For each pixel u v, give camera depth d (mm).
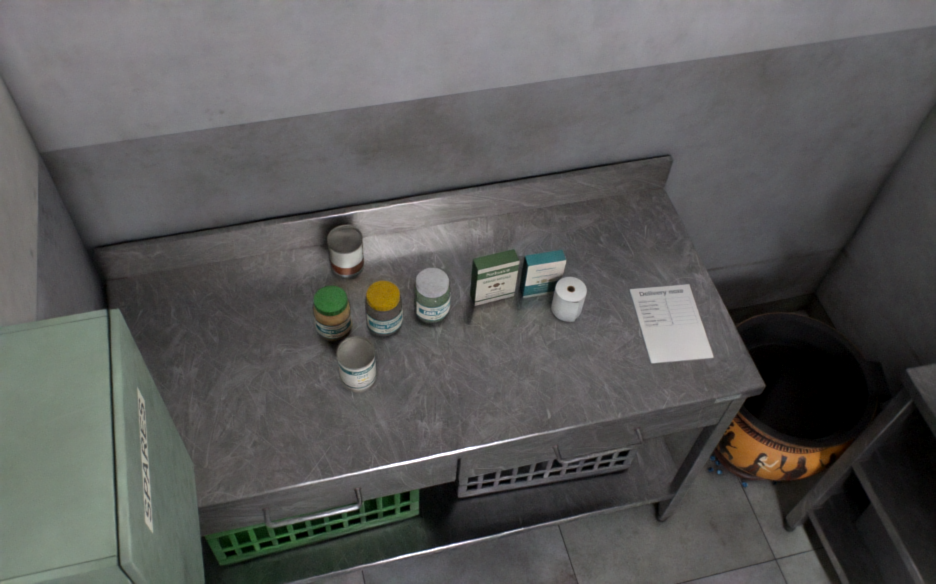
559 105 2055
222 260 2160
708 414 2116
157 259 2100
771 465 2501
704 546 2686
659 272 2197
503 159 2158
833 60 2162
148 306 2078
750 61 2093
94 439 1089
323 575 2370
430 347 2046
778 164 2452
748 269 2877
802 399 2811
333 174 2056
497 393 1985
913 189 2545
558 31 1877
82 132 1785
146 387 1292
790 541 2706
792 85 2200
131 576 1038
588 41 1920
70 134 1782
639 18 1903
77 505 1041
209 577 2354
